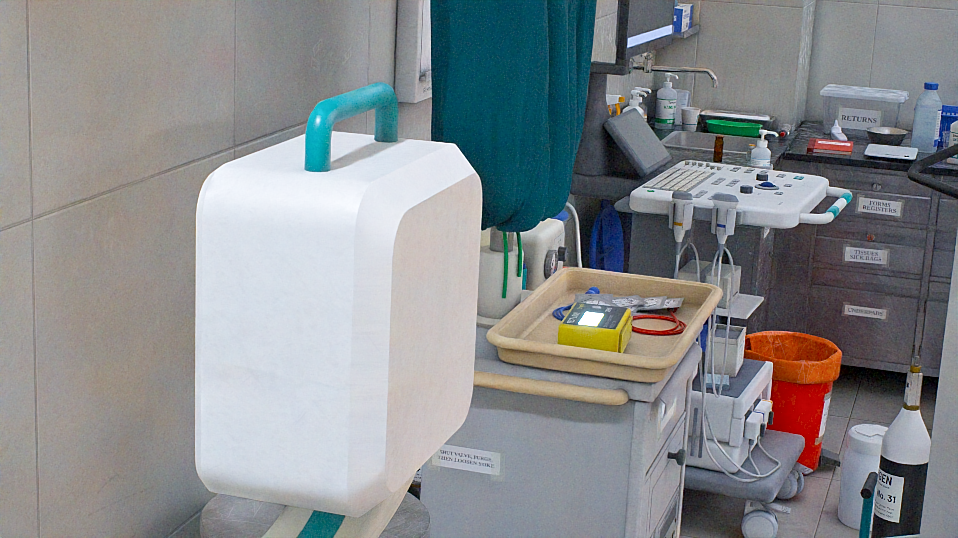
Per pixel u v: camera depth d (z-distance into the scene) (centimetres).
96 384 235.4
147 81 239.0
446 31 260.5
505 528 276.4
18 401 216.1
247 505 253.1
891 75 617.0
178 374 260.1
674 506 305.4
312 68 296.8
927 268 554.0
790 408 485.2
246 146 274.0
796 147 568.4
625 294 308.0
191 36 250.4
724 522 457.9
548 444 270.5
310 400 117.4
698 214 419.2
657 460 280.8
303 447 118.4
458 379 133.6
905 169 546.7
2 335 210.6
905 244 557.5
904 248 554.9
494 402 271.7
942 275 553.1
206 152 260.1
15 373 214.6
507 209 274.1
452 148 131.1
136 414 248.2
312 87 297.9
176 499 264.8
